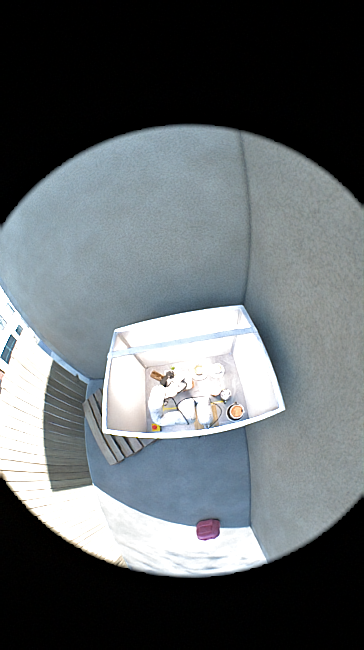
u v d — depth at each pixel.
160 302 1.059
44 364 1.055
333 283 0.186
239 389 1.111
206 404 0.780
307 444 0.333
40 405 0.778
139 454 1.432
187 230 0.580
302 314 0.430
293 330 0.529
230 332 0.690
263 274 0.666
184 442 1.518
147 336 0.964
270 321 0.753
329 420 0.237
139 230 0.525
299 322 0.467
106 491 0.895
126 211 0.371
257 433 1.075
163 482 1.158
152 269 0.799
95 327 1.146
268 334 0.813
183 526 0.535
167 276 0.868
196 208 0.437
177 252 0.716
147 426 1.023
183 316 0.833
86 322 1.060
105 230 0.439
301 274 0.345
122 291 0.899
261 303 0.815
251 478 1.002
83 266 0.598
